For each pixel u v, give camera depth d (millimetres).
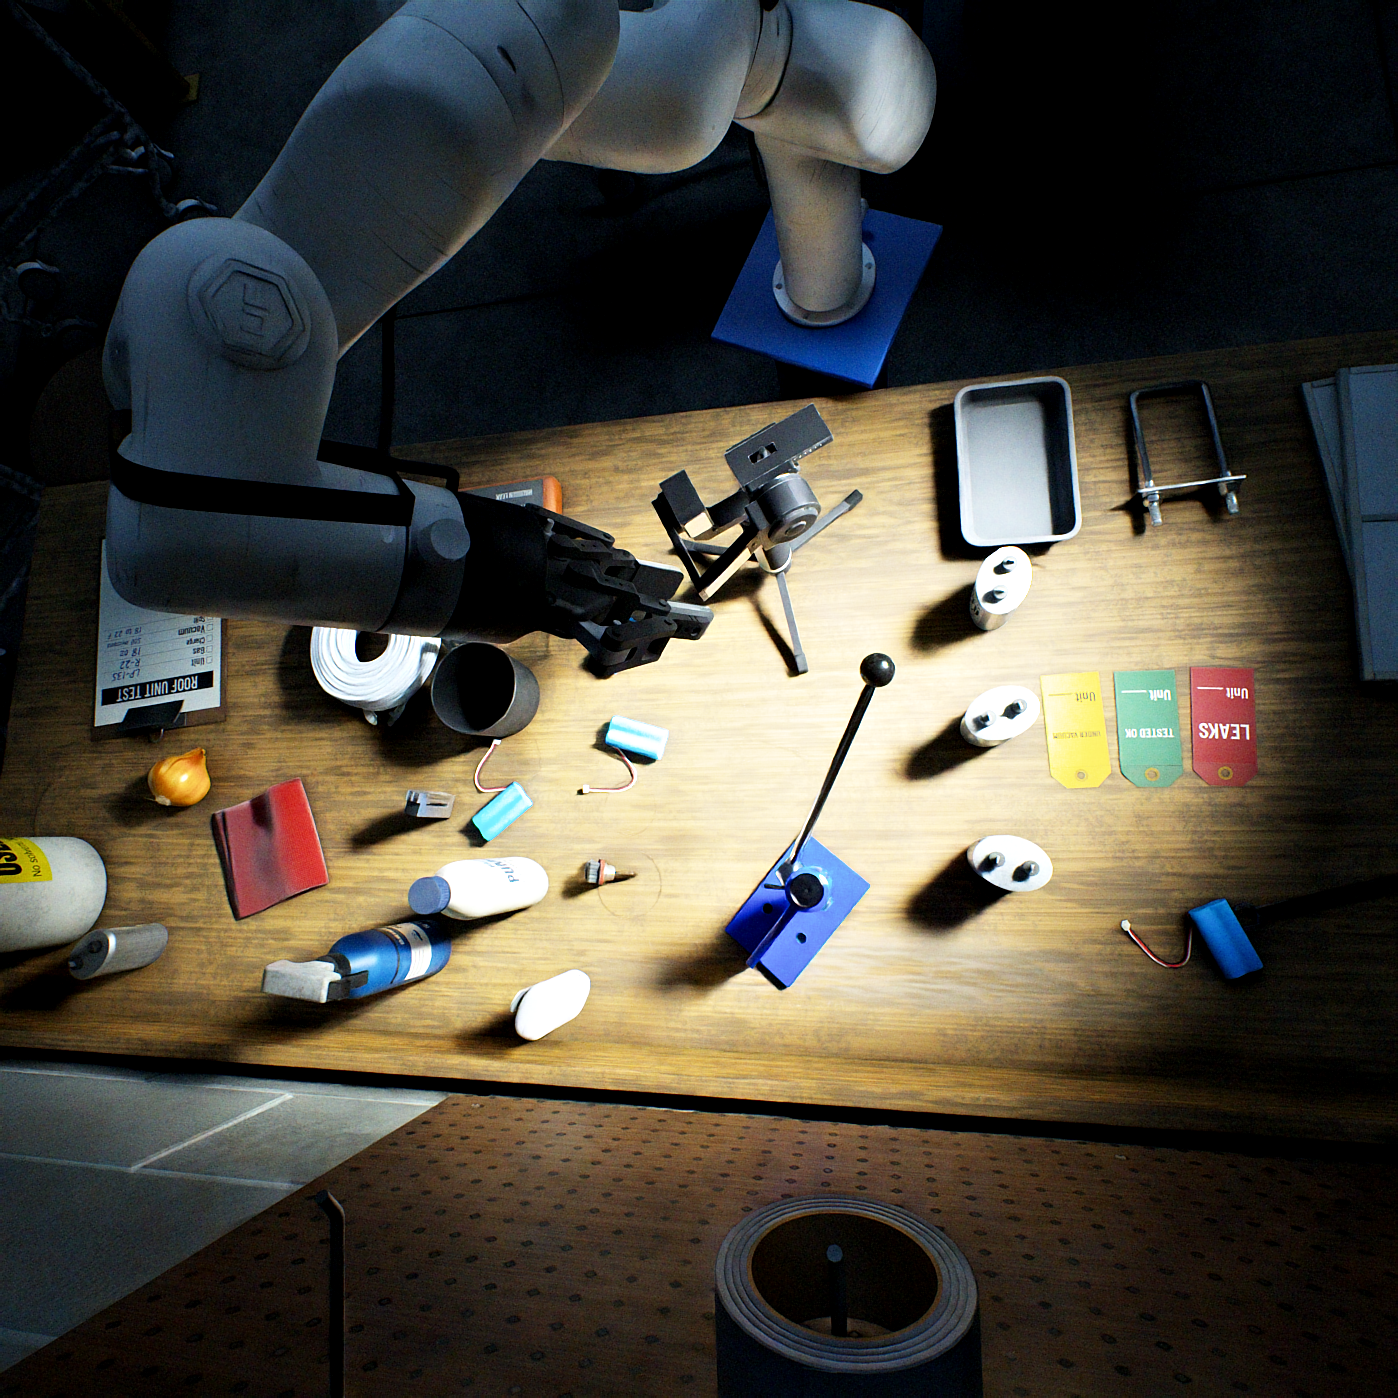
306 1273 471
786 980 887
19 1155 714
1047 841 860
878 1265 373
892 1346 298
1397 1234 515
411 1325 421
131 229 2582
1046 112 1957
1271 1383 376
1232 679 845
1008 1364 390
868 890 892
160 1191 638
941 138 2007
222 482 301
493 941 978
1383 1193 573
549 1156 640
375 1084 908
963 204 1965
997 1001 845
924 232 974
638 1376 381
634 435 1050
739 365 2027
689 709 972
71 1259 536
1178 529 883
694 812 950
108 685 1167
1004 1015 842
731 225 2098
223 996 1047
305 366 317
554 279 2192
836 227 846
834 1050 873
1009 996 844
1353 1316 428
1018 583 831
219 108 2584
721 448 1020
